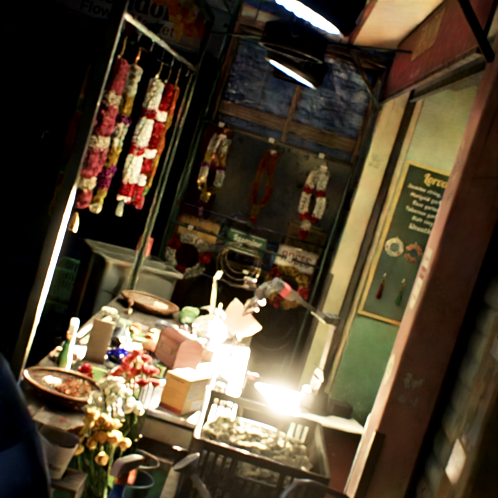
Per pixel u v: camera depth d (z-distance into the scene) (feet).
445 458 9.517
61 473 8.064
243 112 24.182
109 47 10.641
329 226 31.889
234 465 8.623
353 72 24.048
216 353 16.931
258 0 23.845
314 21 8.473
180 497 8.668
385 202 23.312
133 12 31.698
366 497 10.453
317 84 15.103
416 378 10.302
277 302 23.207
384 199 23.183
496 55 10.164
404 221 23.282
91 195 12.765
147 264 21.044
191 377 11.433
